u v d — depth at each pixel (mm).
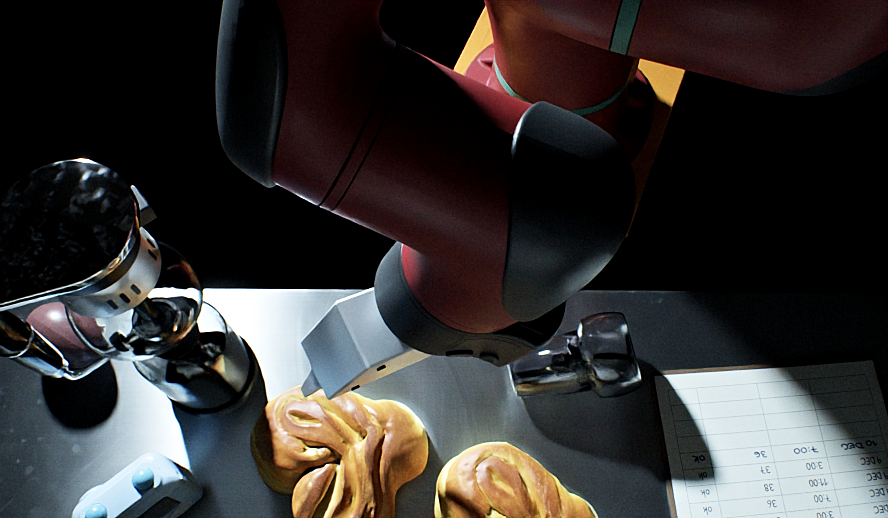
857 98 2011
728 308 823
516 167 352
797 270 1810
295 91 328
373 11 335
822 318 821
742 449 759
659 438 763
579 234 361
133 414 765
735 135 1956
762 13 501
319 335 542
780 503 739
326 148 340
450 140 349
